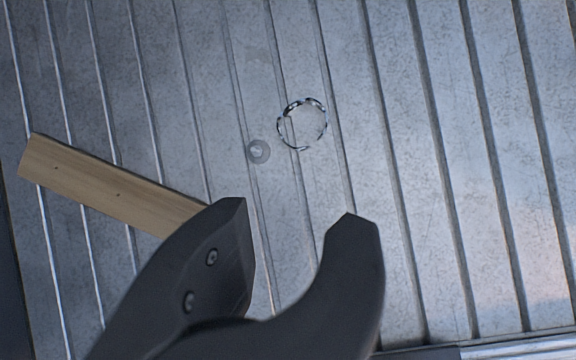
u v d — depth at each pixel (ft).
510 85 1.037
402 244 1.074
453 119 1.055
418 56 1.102
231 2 1.124
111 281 1.176
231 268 0.444
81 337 1.189
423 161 1.065
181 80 1.144
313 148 1.100
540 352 0.975
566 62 1.020
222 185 1.133
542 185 1.030
